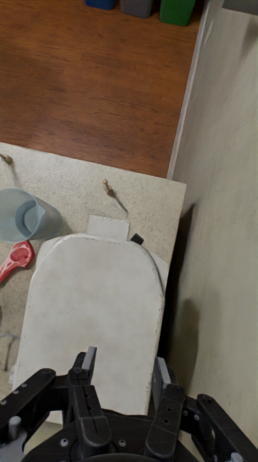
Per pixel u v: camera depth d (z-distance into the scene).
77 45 1.590
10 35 1.591
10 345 0.650
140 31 1.594
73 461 0.098
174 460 0.106
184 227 0.823
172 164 1.444
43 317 0.338
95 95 1.582
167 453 0.099
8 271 0.633
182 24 1.577
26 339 0.337
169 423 0.119
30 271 0.656
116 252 0.340
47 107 1.579
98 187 0.662
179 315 0.655
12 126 1.575
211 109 0.806
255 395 0.279
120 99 1.582
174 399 0.146
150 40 1.592
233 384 0.328
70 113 1.578
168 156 1.573
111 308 0.338
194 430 0.146
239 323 0.347
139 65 1.588
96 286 0.339
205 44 1.254
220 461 0.124
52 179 0.662
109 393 0.335
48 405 0.146
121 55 1.589
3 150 0.664
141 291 0.339
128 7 1.539
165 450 0.100
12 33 1.591
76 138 1.574
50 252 0.341
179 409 0.130
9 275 0.655
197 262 0.599
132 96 1.582
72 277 0.339
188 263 0.677
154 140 1.575
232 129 0.556
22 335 0.338
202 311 0.496
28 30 1.592
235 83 0.609
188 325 0.564
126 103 1.581
